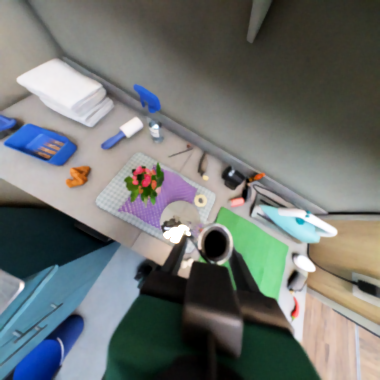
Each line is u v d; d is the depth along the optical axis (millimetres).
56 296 522
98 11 312
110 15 307
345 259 434
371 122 246
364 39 177
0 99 430
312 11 178
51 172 408
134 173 283
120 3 277
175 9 243
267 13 198
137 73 415
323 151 339
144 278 875
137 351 51
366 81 207
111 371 51
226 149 527
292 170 450
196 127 500
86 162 442
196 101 398
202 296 58
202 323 51
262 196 543
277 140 377
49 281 427
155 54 334
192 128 517
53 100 411
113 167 457
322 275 467
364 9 160
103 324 937
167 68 351
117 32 333
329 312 1334
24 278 345
